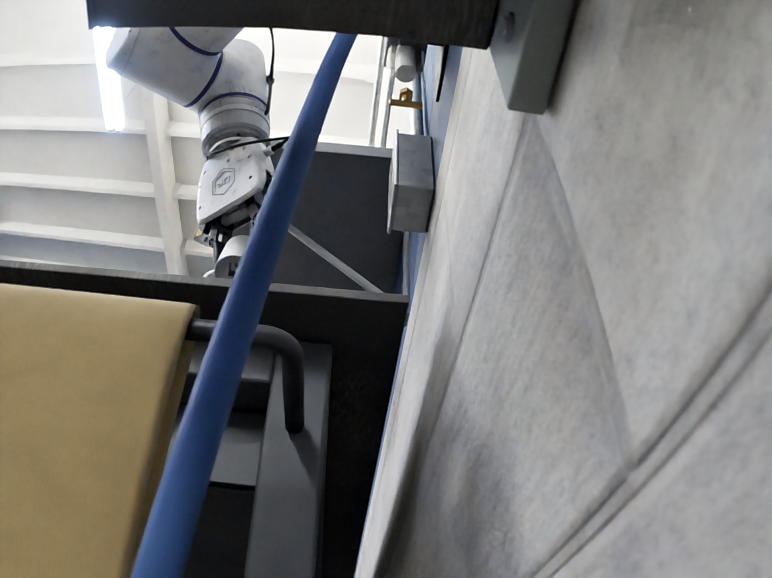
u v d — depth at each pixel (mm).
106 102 3232
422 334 647
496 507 292
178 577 169
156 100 3874
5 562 252
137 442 324
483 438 337
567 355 221
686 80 141
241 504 518
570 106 235
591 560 174
